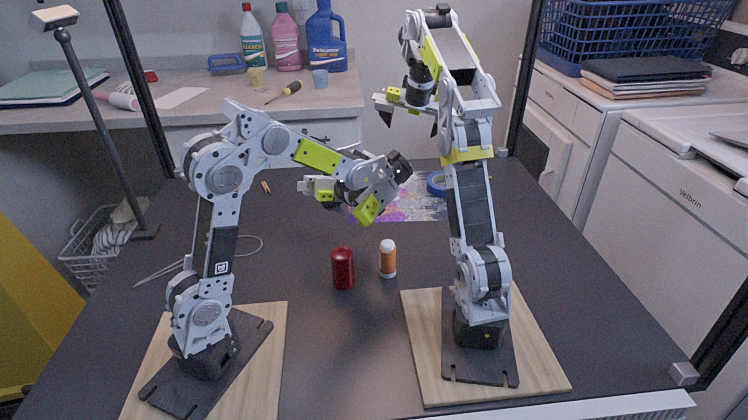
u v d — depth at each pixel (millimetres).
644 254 1213
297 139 593
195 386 664
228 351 688
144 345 759
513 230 1031
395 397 665
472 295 664
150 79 1626
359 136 1475
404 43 829
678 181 1072
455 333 716
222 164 529
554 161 1545
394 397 665
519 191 1184
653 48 1535
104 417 646
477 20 1795
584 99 1374
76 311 1452
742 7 1629
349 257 825
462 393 656
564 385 665
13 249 1231
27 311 1231
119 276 916
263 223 1075
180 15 1675
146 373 697
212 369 659
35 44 1685
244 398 656
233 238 592
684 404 650
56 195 1777
